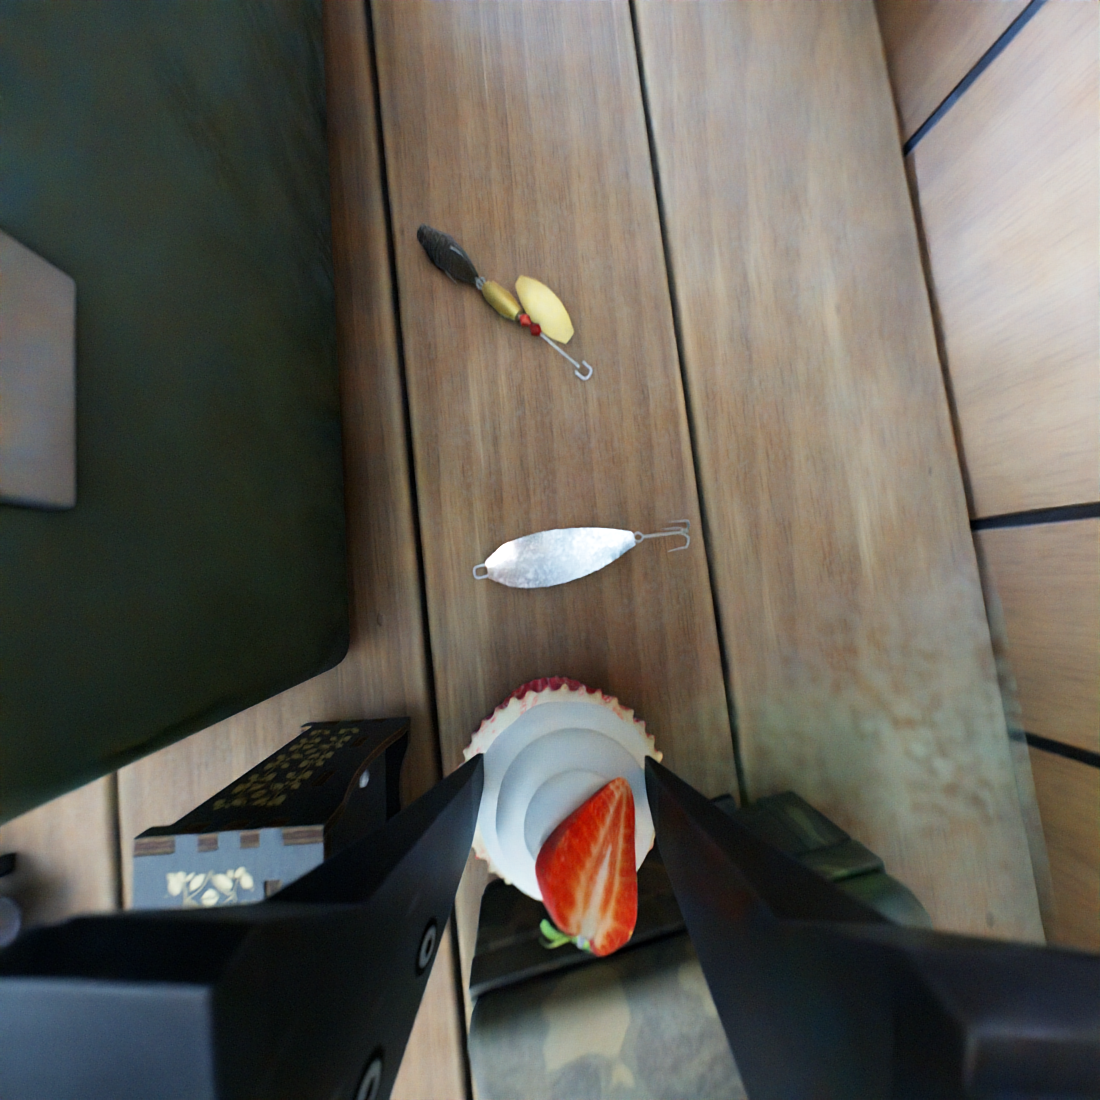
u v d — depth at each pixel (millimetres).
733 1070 99
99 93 69
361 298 165
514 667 158
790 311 175
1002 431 162
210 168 94
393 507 160
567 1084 97
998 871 163
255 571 100
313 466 132
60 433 56
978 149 160
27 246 56
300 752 125
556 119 175
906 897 108
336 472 149
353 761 118
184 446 81
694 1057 99
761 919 55
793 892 56
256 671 97
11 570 52
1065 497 146
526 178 173
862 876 117
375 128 172
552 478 164
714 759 160
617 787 97
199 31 94
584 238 172
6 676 51
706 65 181
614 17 180
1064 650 151
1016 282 153
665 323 171
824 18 186
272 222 119
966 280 169
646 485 166
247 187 108
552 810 94
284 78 132
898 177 183
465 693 156
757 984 56
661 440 168
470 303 167
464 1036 153
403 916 64
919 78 178
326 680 154
